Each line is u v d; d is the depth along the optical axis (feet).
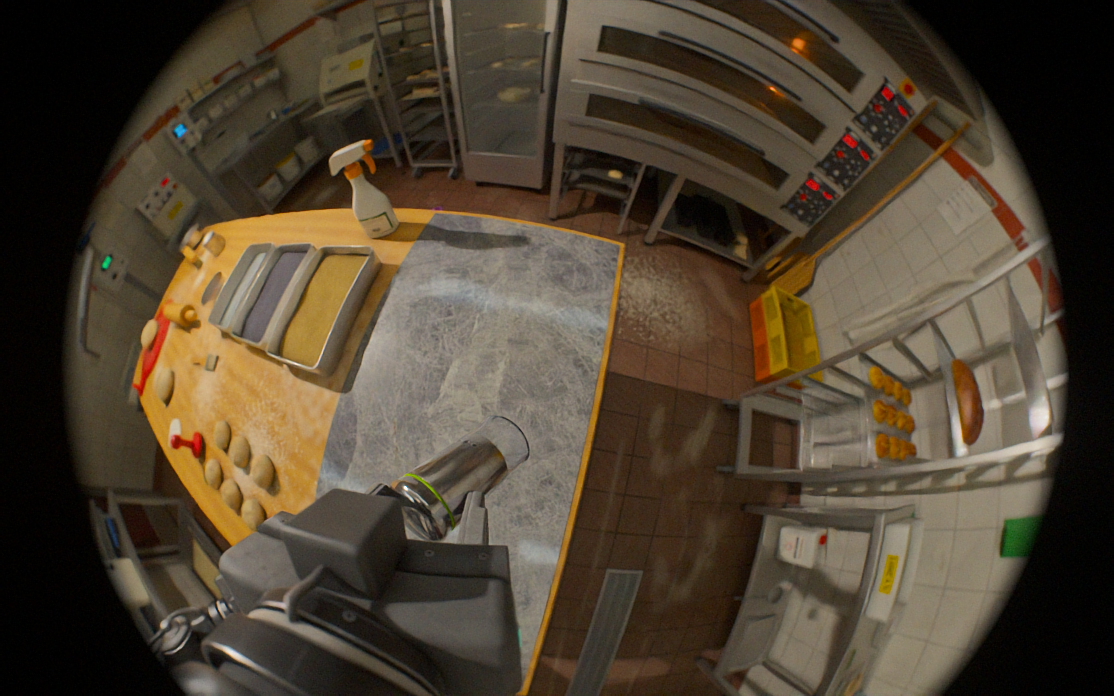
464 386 1.281
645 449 4.195
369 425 1.153
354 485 1.040
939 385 1.409
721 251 5.155
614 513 3.815
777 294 4.760
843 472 1.793
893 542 1.049
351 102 2.984
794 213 3.383
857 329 3.071
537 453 1.220
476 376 1.304
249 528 0.720
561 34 2.275
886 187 2.046
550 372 1.352
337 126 3.854
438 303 1.409
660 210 4.627
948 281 1.129
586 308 1.492
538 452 1.222
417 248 1.522
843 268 3.604
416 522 0.441
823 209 2.970
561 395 1.321
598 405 1.331
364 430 1.140
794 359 4.591
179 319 0.872
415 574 0.207
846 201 3.227
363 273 1.288
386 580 0.175
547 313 1.456
